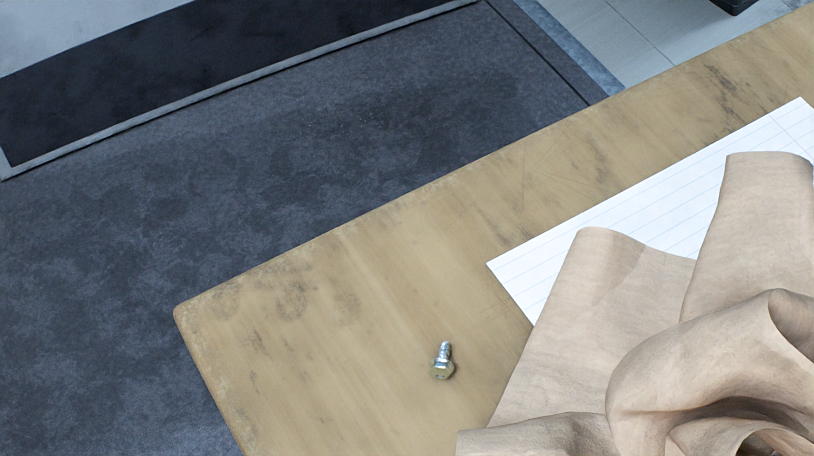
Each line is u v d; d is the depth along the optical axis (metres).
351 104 1.689
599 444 0.314
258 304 0.380
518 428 0.304
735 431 0.236
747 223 0.312
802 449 0.236
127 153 1.654
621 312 0.354
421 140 1.632
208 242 1.533
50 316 1.464
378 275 0.385
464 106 1.672
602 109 0.430
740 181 0.319
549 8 1.810
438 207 0.403
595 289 0.354
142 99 1.643
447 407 0.350
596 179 0.408
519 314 0.372
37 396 1.381
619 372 0.283
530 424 0.306
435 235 0.395
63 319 1.460
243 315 0.378
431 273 0.385
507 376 0.356
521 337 0.366
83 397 1.378
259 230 1.541
